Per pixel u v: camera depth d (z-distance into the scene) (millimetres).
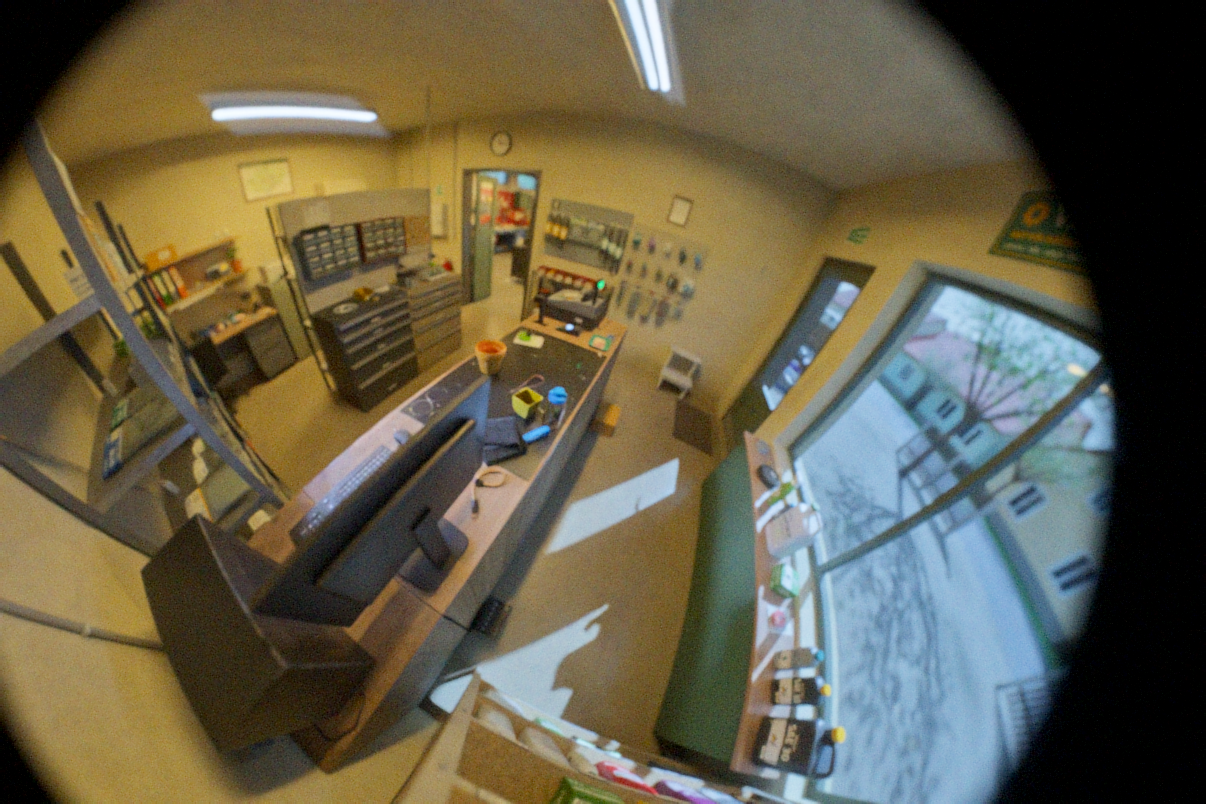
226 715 143
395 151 2573
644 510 1904
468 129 2132
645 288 2650
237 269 1744
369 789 310
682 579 1552
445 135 2260
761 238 1693
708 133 1288
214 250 1515
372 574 394
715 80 632
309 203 1180
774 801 287
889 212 562
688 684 965
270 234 1963
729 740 548
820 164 853
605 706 1040
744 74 491
